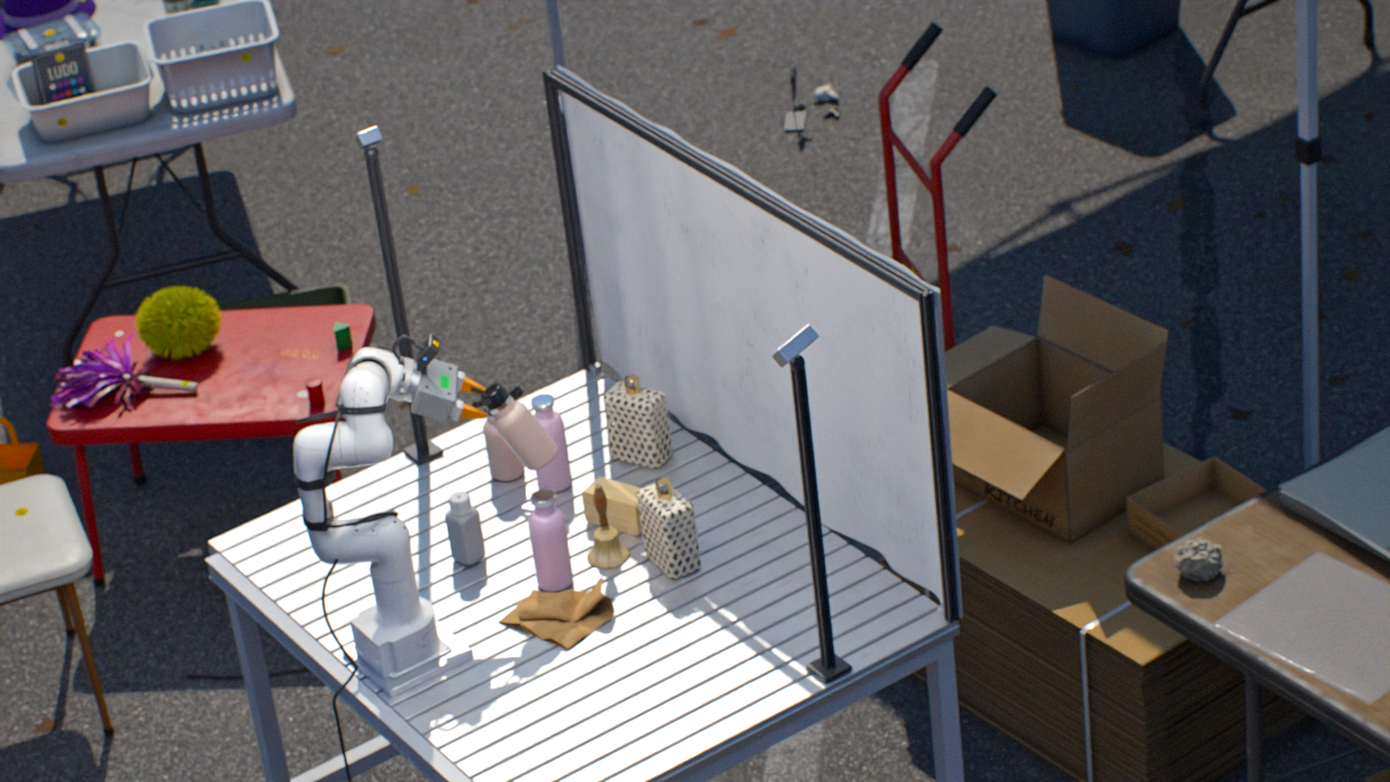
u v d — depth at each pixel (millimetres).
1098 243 8812
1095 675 6792
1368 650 6032
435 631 6170
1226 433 8004
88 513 7950
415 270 9136
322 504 6009
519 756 5927
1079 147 9254
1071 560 6955
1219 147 9158
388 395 6078
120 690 7686
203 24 8536
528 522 6280
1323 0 9807
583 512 6548
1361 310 8384
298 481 5977
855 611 6163
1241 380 8187
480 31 10323
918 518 6121
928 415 5876
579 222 9247
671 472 6621
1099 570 6913
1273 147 9122
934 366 5820
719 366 6537
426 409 6154
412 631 6122
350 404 5928
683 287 6550
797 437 5766
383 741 7038
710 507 6503
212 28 8545
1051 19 9788
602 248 6784
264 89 8457
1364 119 9189
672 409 6795
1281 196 8895
